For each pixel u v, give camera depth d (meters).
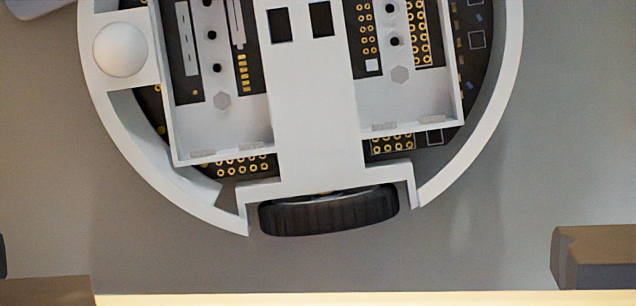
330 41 0.351
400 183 0.378
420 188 0.351
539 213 0.380
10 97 0.375
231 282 0.380
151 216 0.378
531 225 0.380
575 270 0.173
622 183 0.379
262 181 0.362
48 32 0.373
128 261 0.379
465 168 0.351
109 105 0.349
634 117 0.377
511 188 0.379
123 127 0.349
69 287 0.132
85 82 0.375
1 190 0.377
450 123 0.354
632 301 0.133
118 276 0.380
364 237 0.380
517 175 0.378
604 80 0.376
